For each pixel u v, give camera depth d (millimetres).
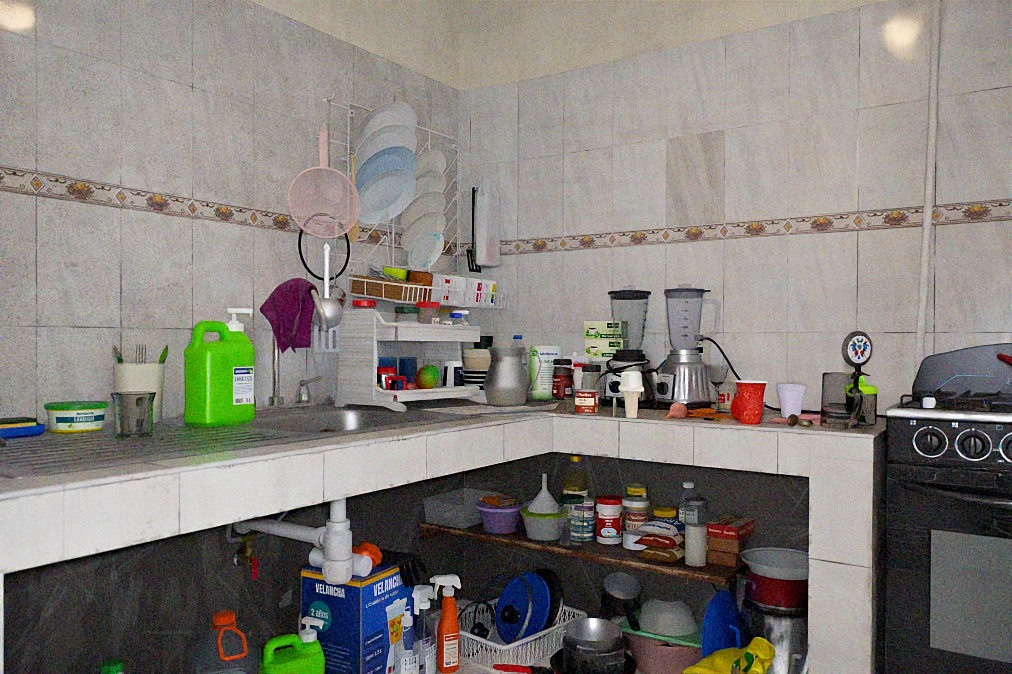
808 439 1872
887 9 2251
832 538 1842
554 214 2886
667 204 2635
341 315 2361
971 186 2135
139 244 2000
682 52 2602
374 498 2712
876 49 2268
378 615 2196
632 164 2707
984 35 2116
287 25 2383
